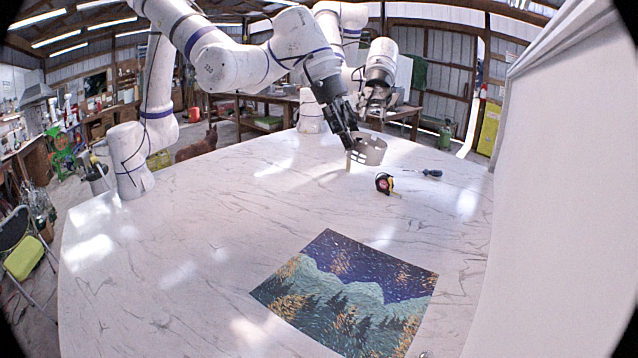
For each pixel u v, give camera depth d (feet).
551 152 0.807
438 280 1.552
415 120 9.596
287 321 1.269
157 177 2.880
